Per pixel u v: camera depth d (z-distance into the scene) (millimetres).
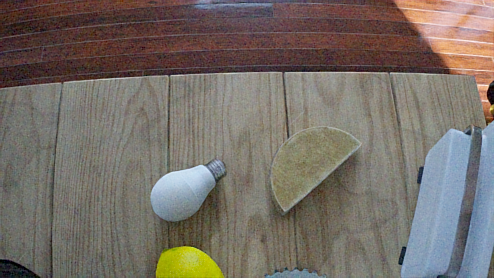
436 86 591
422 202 502
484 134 448
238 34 1445
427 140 566
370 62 1439
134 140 547
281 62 1421
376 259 517
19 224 508
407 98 582
